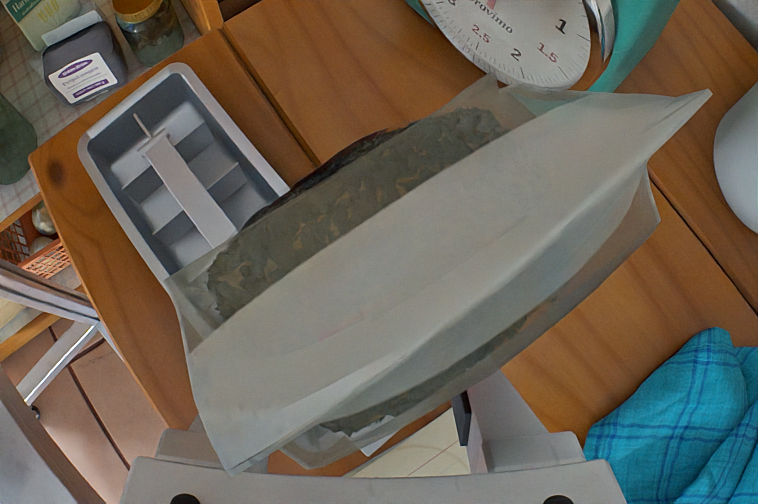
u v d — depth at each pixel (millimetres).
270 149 343
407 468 277
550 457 114
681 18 430
